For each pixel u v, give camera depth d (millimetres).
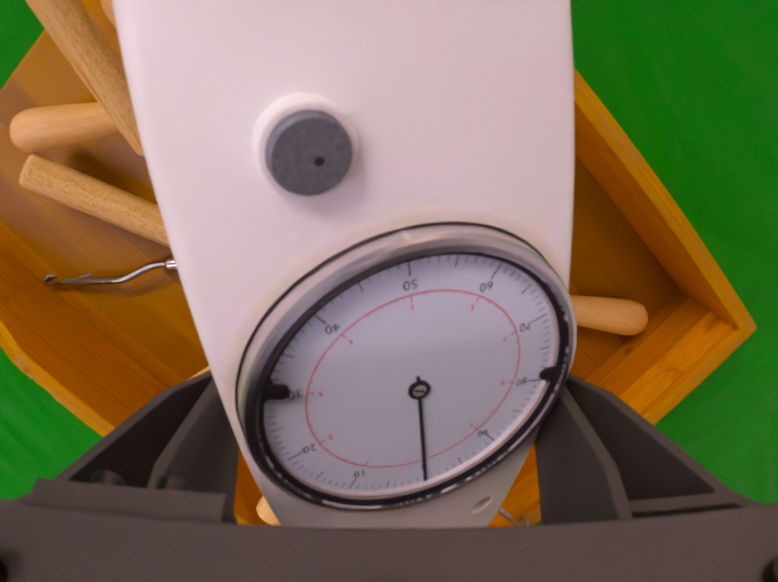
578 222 289
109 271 272
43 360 233
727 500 87
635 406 277
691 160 289
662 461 98
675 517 52
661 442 97
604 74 269
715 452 360
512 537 51
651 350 296
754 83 277
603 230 292
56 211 259
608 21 261
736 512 51
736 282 317
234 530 51
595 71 269
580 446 93
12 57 236
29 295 255
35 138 214
